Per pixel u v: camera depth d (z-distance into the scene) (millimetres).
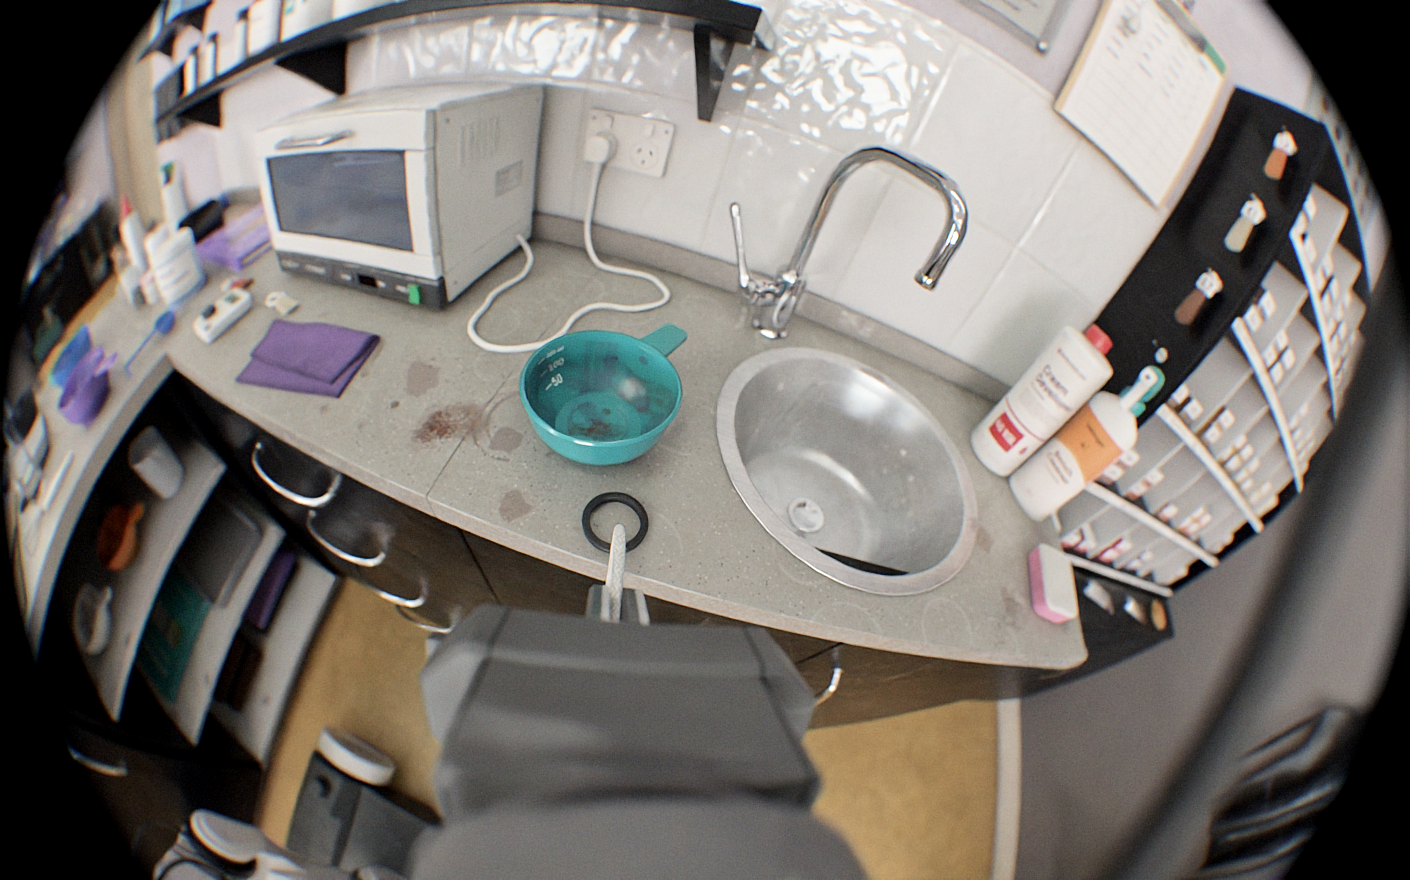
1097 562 616
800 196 467
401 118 229
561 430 348
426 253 339
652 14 220
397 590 672
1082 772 711
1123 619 588
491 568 371
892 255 499
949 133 359
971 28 252
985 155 364
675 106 402
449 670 89
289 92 309
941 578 364
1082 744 771
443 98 254
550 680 89
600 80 380
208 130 285
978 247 455
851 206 463
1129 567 631
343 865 353
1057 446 419
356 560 444
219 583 469
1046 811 742
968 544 402
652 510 333
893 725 1087
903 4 255
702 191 484
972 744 1077
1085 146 300
